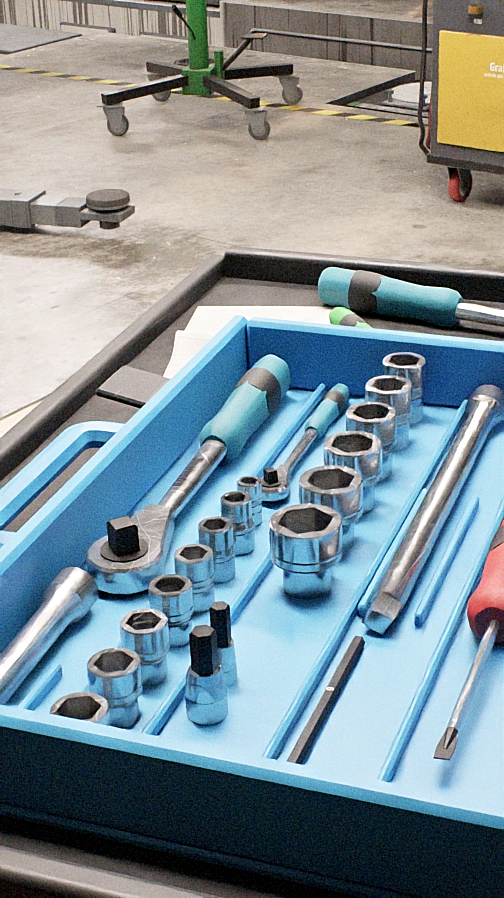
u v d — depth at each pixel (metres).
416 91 5.837
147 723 0.649
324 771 0.546
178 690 0.658
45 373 3.461
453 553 0.759
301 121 5.477
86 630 0.716
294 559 0.717
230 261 1.165
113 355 1.004
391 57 7.268
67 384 0.960
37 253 4.236
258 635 0.707
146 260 4.149
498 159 4.290
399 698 0.658
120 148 5.227
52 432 0.929
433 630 0.705
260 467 0.847
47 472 0.806
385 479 0.844
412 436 0.892
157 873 0.573
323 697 0.651
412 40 7.160
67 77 6.278
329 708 0.648
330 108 5.638
